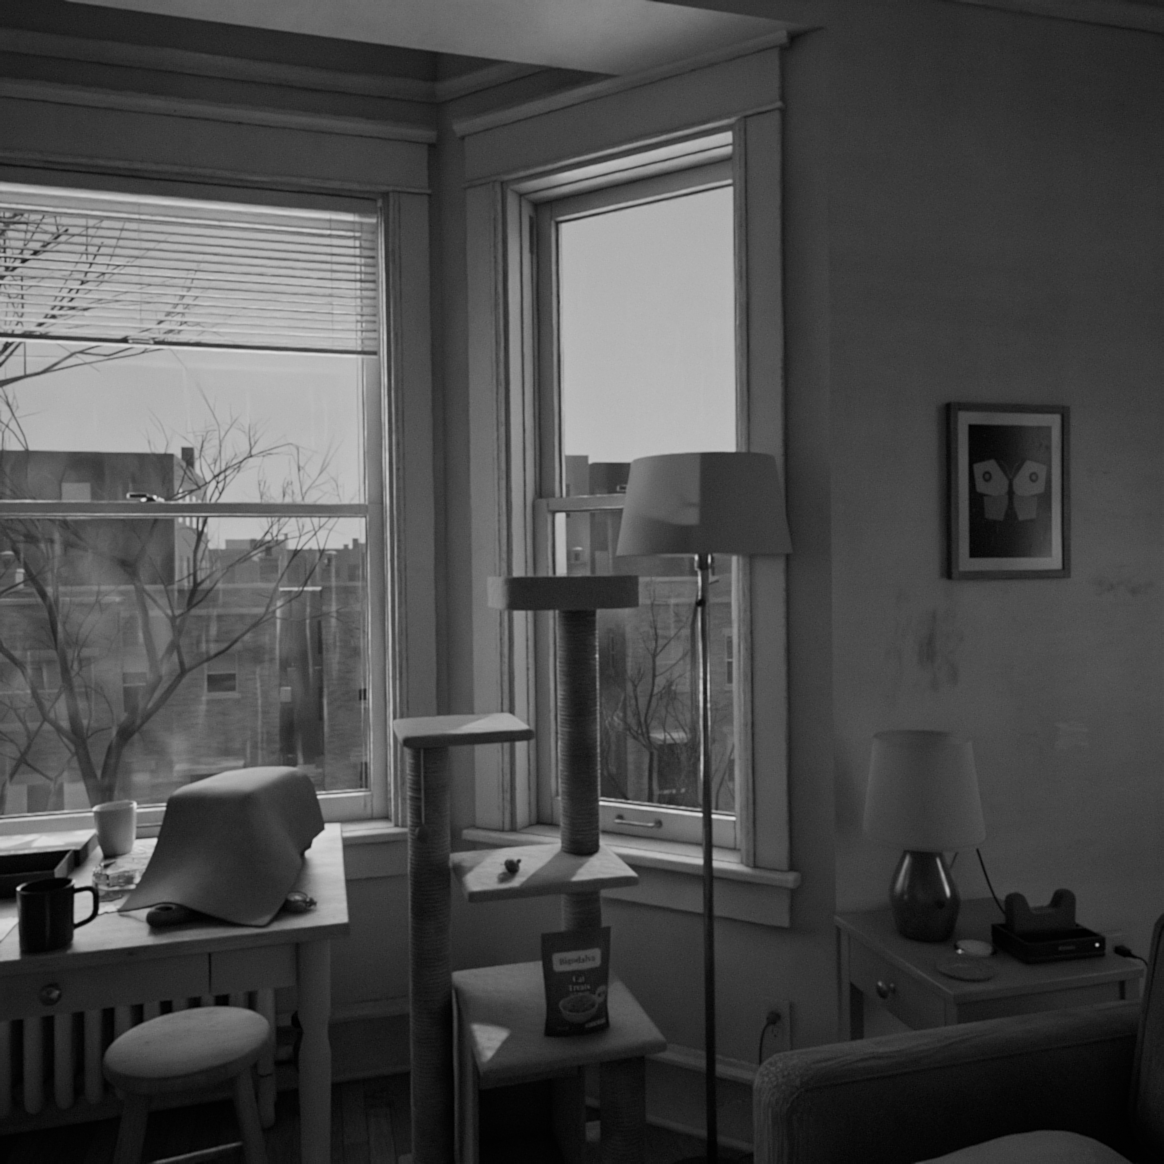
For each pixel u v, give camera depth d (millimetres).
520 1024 1958
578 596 2020
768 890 2217
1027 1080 1491
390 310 2630
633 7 2055
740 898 2250
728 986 2287
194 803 1849
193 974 1648
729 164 2401
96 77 2437
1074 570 2325
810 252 2166
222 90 2515
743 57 2215
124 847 2094
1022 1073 1493
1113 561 2354
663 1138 2311
